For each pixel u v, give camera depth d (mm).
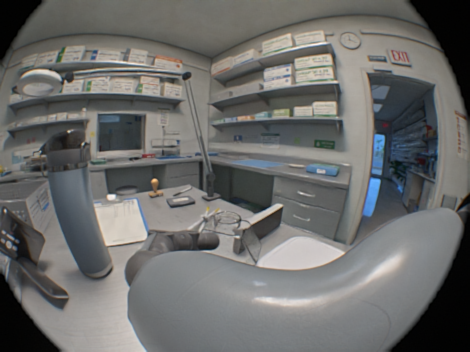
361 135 1162
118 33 1396
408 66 470
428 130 1086
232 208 545
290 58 1501
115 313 108
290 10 1142
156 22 1420
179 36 1899
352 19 777
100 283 152
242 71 2076
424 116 1287
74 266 155
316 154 1585
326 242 309
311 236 347
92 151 1654
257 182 2261
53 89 204
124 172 2045
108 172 1865
